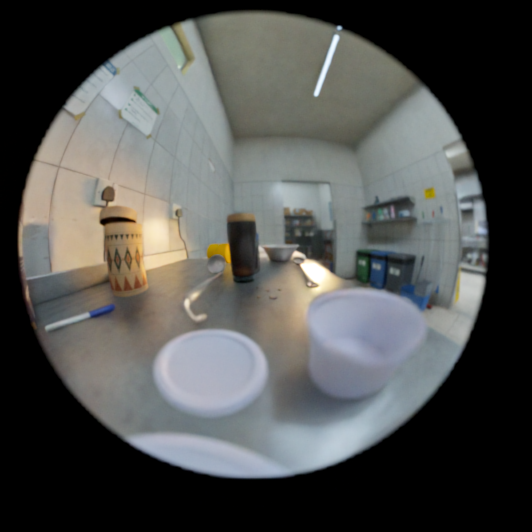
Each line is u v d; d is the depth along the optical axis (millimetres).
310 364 72
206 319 169
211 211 1354
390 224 1738
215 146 1369
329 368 51
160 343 105
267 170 2550
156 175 518
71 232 147
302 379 69
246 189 2598
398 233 1548
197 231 1031
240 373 78
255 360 91
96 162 188
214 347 110
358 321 101
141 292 234
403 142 903
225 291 280
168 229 658
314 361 65
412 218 1099
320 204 5090
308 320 80
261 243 2638
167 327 137
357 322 101
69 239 140
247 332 143
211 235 1349
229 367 85
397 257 1263
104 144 191
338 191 2477
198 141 920
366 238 2485
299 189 5125
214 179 1420
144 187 451
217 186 1540
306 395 53
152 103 314
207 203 1240
